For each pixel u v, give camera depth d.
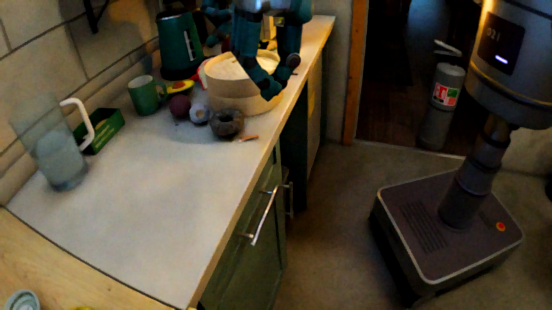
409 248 1.072
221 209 0.510
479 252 1.005
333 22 1.395
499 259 1.039
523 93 0.608
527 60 0.559
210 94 0.737
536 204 1.452
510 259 1.212
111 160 0.631
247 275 0.729
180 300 0.379
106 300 0.371
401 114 2.293
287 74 0.582
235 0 0.479
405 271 1.090
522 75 0.588
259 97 0.709
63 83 0.677
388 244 1.273
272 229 0.917
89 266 0.417
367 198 1.649
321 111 1.867
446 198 1.121
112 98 0.862
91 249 0.443
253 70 0.511
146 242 0.458
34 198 0.539
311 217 1.575
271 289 1.055
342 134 1.992
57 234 0.464
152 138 0.687
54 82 0.646
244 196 0.544
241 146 0.643
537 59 0.537
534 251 1.210
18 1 0.471
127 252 0.441
